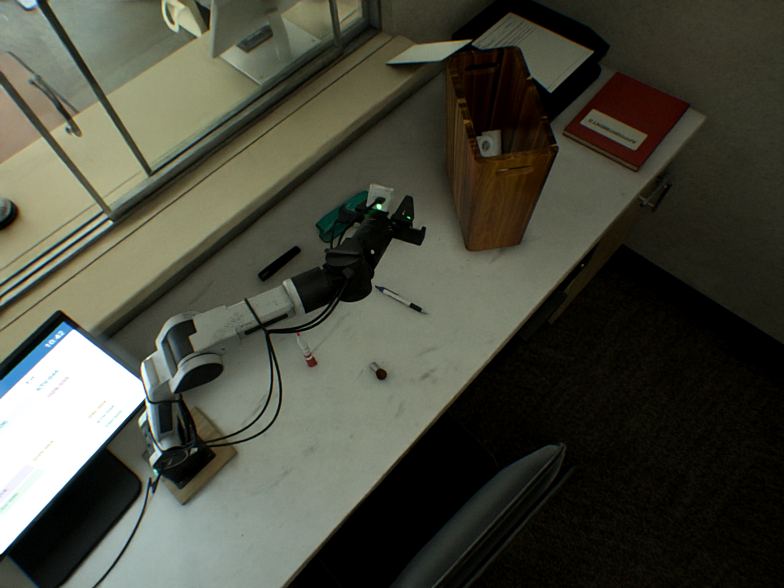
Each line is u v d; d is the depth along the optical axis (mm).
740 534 1640
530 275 1256
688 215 1732
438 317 1217
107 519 1038
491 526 795
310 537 1015
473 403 1875
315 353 1192
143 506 1051
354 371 1167
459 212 1305
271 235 1349
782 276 1640
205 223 1111
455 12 1490
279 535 1020
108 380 910
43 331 752
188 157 1157
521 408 1858
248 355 1198
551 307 1276
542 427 1824
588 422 1824
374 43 1349
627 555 1630
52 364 791
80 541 1022
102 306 1030
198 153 1171
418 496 1299
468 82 1204
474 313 1217
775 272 1648
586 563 1626
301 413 1129
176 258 1074
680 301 2006
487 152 1226
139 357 1210
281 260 1285
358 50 1339
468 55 1150
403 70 1297
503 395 1883
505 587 1607
